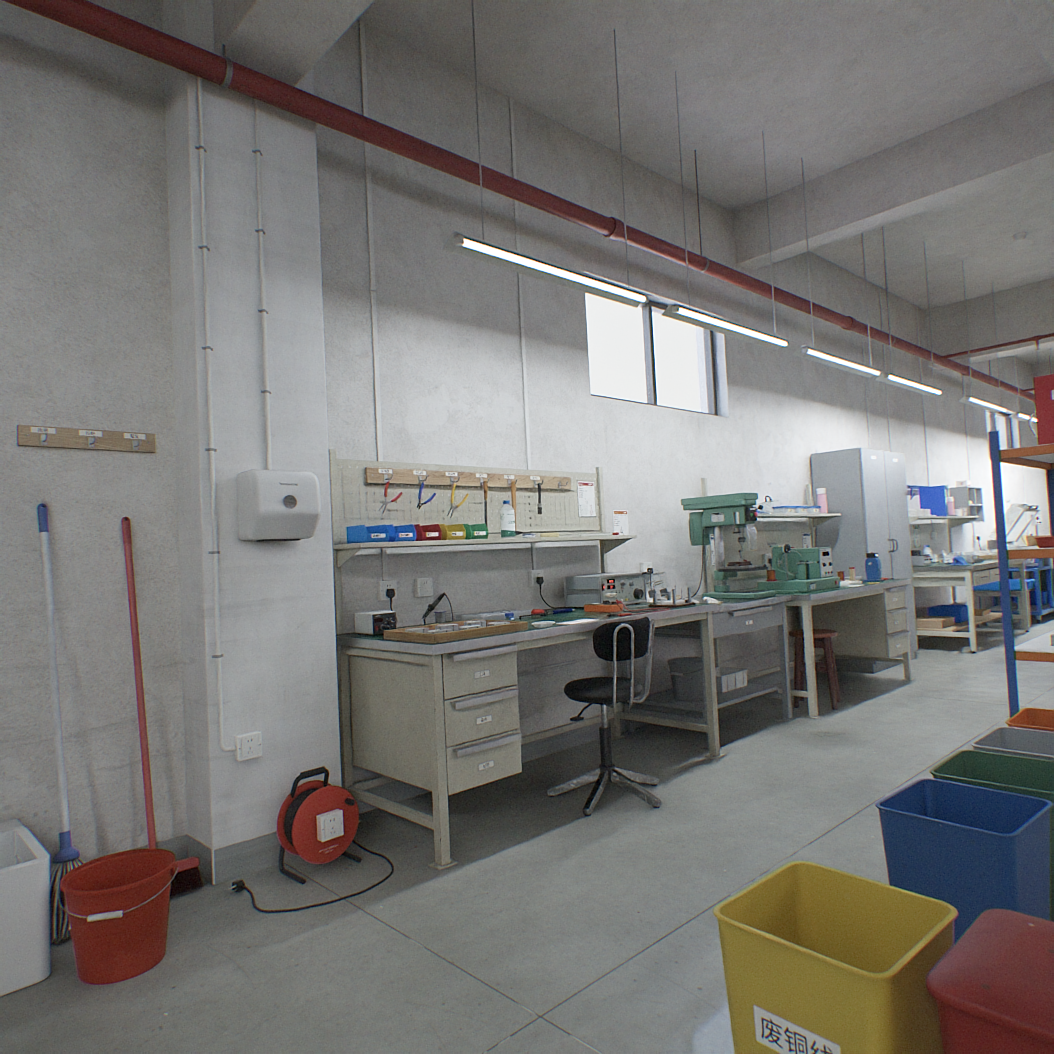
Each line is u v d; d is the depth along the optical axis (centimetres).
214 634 261.9
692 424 513.4
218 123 274.4
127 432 267.2
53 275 256.0
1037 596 844.0
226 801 261.1
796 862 144.6
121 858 220.5
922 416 816.2
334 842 264.9
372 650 294.1
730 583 533.4
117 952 197.9
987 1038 96.1
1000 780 220.6
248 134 282.1
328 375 325.3
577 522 422.5
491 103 402.4
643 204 490.7
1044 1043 91.5
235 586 268.0
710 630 383.0
